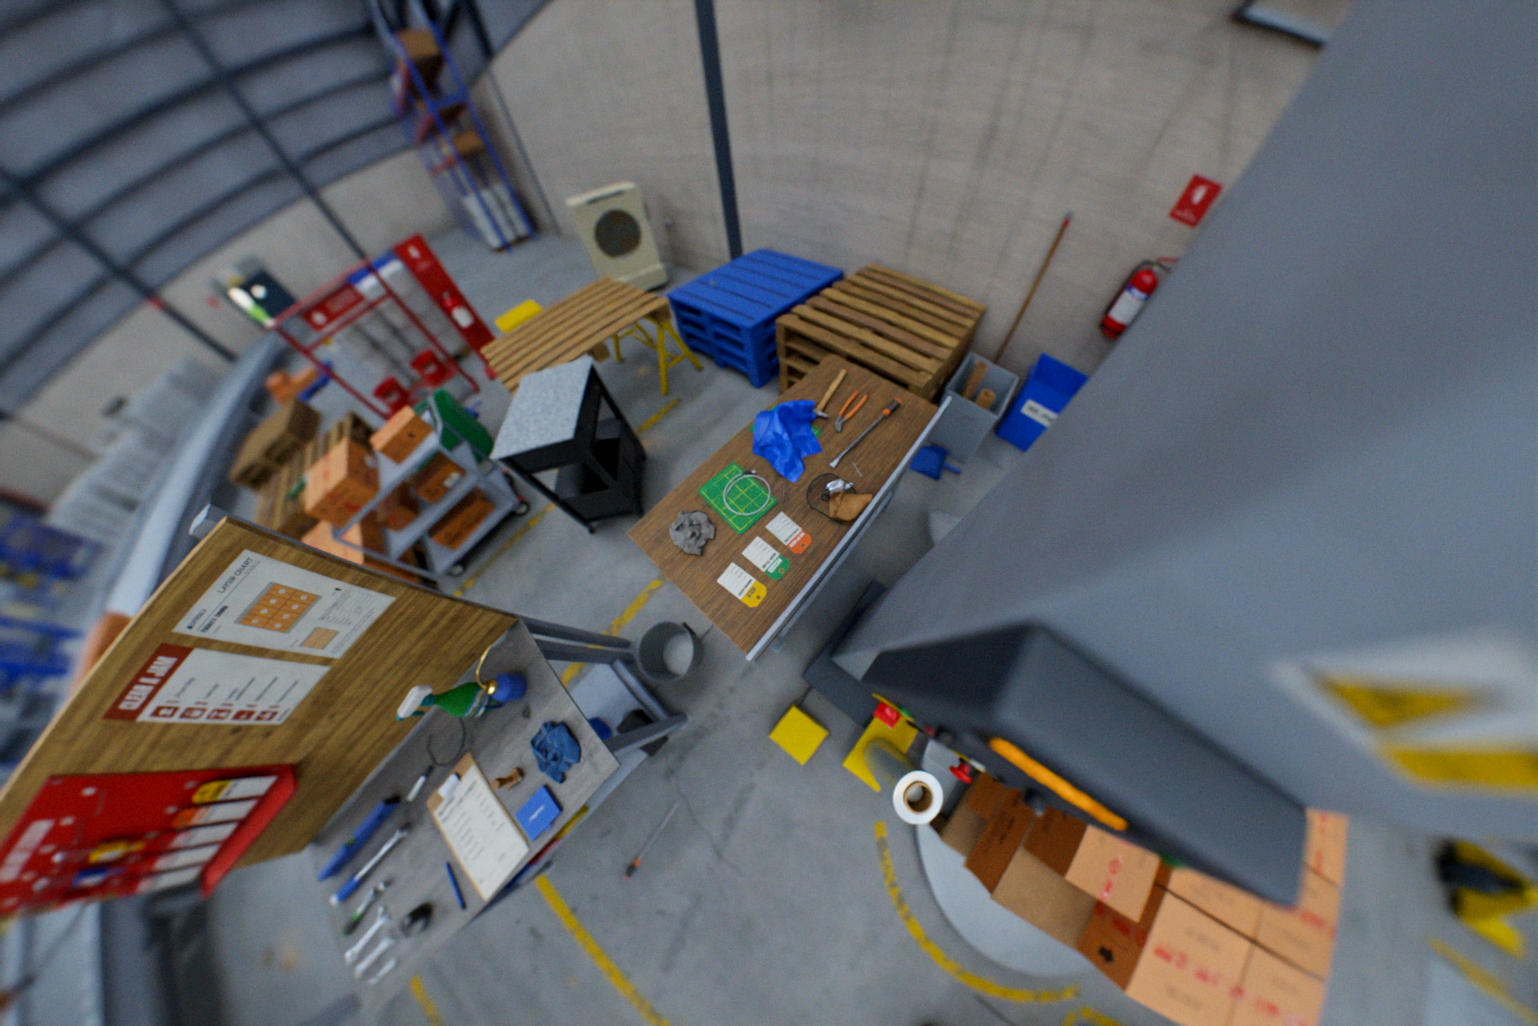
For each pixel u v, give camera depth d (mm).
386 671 523
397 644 531
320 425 2798
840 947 843
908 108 1417
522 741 673
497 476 2002
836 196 2130
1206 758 114
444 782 583
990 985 691
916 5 982
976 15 898
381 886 388
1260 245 89
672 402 2528
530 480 1391
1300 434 54
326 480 989
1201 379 113
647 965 781
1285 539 57
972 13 900
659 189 3128
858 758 1173
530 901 874
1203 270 139
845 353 1715
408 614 535
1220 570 78
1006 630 205
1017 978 690
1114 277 1377
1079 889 555
